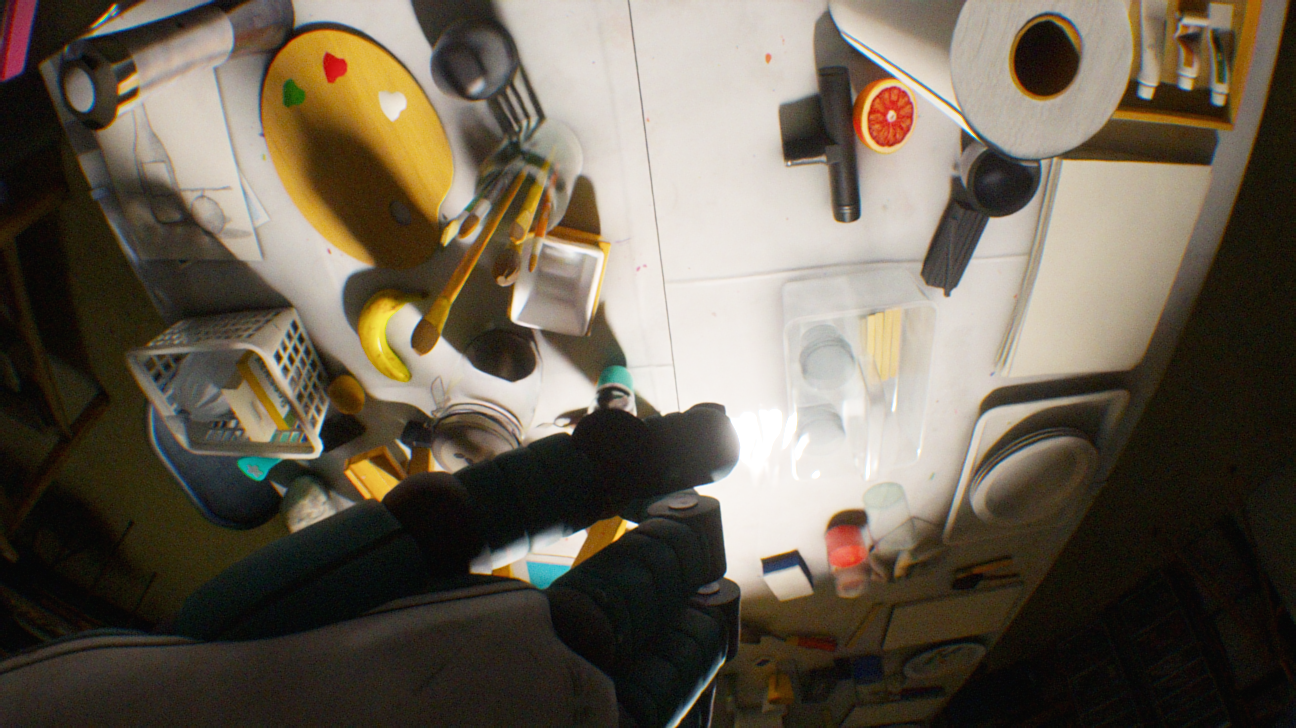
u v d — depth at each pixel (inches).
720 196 23.76
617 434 4.26
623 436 4.27
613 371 28.50
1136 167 20.40
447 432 23.14
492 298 27.20
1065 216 22.25
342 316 28.01
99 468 88.09
